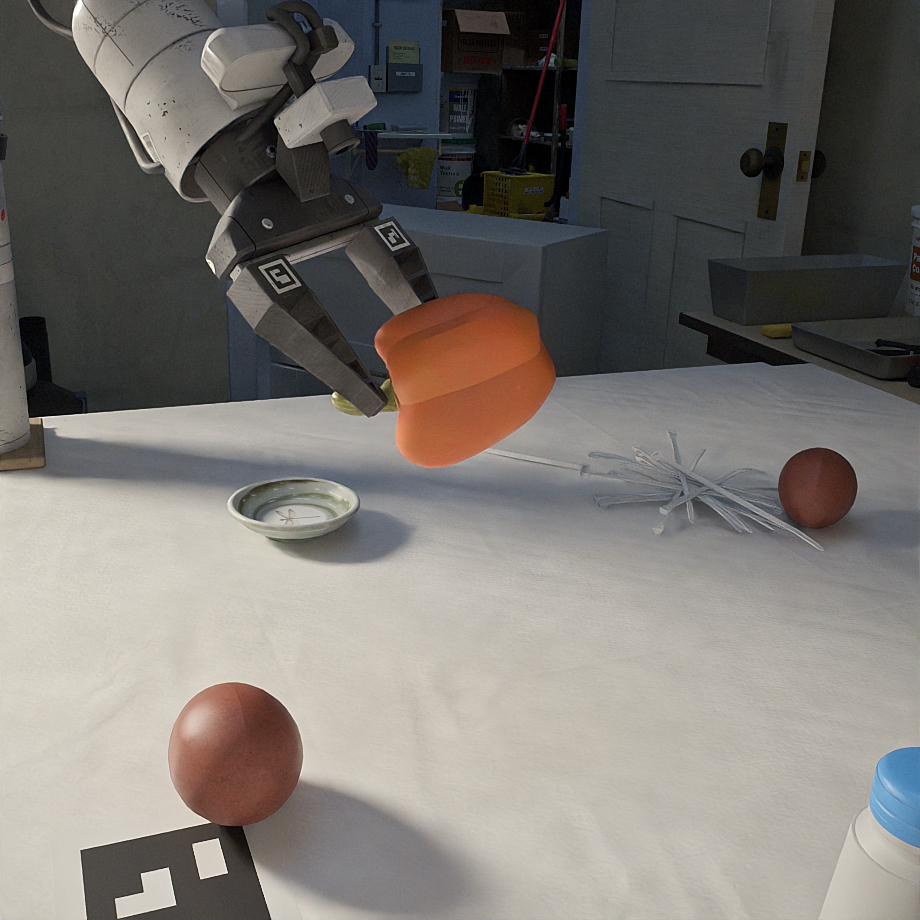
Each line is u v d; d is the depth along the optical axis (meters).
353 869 0.447
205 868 0.444
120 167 2.376
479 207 5.770
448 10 6.005
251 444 0.954
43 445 0.905
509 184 5.466
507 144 6.911
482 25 5.962
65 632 0.626
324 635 0.634
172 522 0.784
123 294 2.469
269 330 0.501
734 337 1.595
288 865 0.448
